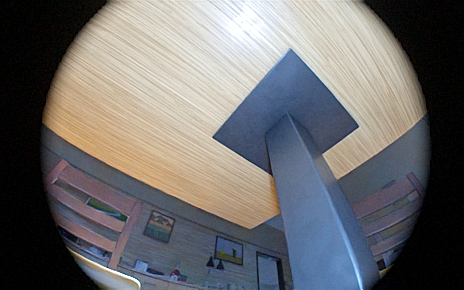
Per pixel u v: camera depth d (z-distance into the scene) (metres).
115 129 0.392
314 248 0.160
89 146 0.427
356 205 0.767
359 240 0.157
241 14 0.252
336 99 0.325
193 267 3.050
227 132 0.381
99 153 0.441
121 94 0.337
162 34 0.270
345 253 0.134
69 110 0.359
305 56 0.287
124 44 0.278
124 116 0.370
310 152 0.248
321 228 0.166
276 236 4.048
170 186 0.515
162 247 2.942
